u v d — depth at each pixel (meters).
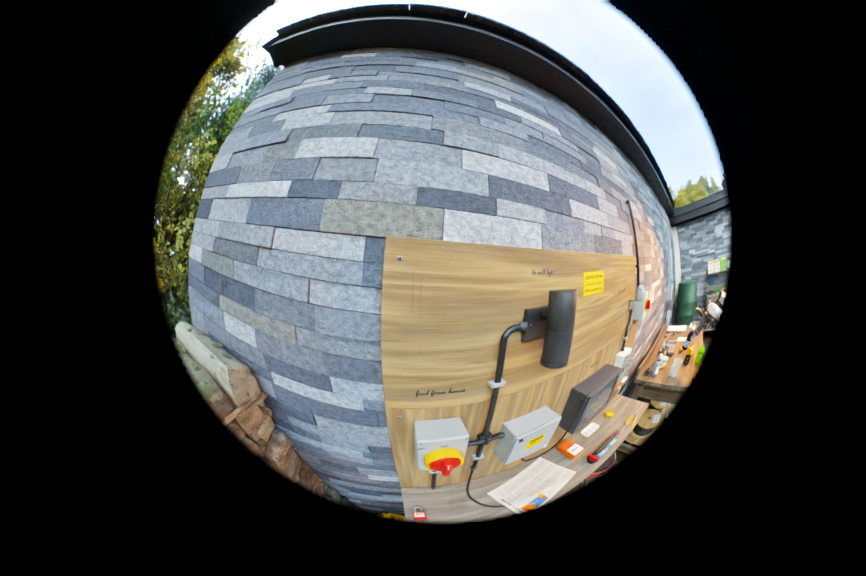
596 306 0.410
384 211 0.350
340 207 0.331
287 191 0.306
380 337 0.298
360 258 0.327
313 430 0.178
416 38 0.465
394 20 0.342
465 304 0.327
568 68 0.536
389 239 0.322
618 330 0.430
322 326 0.274
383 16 0.337
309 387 0.226
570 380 0.340
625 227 0.592
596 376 0.334
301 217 0.308
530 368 0.325
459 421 0.245
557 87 0.631
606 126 0.747
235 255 0.239
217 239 0.219
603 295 0.427
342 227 0.326
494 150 0.449
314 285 0.294
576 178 0.529
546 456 0.214
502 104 0.521
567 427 0.242
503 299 0.345
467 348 0.309
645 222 0.751
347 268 0.317
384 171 0.370
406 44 0.497
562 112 0.656
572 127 0.633
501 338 0.315
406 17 0.354
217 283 0.198
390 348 0.280
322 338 0.271
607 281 0.444
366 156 0.366
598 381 0.300
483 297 0.337
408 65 0.484
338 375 0.256
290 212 0.303
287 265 0.284
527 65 0.554
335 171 0.346
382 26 0.366
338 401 0.235
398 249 0.322
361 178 0.356
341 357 0.268
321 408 0.215
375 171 0.370
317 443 0.158
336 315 0.287
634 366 0.483
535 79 0.630
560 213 0.467
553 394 0.319
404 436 0.225
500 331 0.330
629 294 0.485
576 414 0.249
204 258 0.184
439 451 0.167
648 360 0.440
